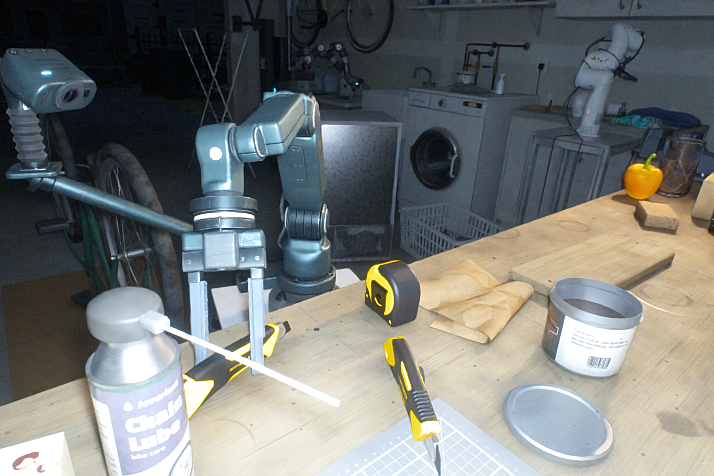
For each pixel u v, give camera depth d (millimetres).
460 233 3277
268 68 5093
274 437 417
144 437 308
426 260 782
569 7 2794
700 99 2649
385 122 2492
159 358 304
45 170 625
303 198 772
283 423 433
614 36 2259
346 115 2656
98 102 8612
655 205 1049
